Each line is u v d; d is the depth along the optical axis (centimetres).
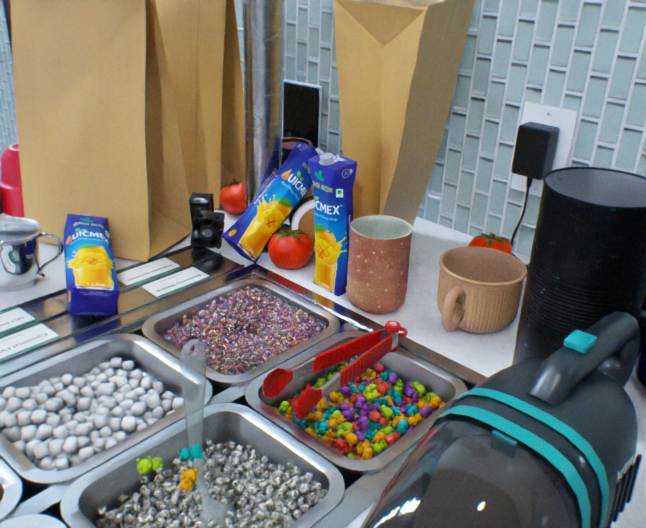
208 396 65.8
